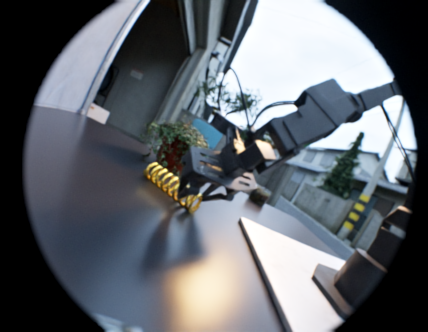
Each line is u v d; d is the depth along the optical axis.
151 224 0.232
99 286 0.116
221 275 0.203
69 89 0.562
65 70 0.499
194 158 0.233
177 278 0.166
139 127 2.948
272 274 0.237
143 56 2.746
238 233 0.348
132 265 0.153
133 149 0.569
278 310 0.180
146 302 0.125
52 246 0.120
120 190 0.275
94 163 0.315
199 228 0.289
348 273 0.252
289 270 0.272
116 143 0.531
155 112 2.931
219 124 0.293
